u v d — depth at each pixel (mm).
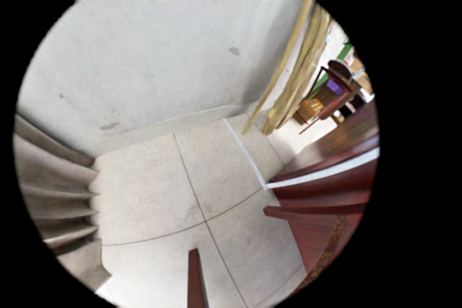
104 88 211
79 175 275
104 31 102
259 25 184
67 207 180
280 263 189
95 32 92
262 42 244
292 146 561
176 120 480
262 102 370
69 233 114
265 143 559
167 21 143
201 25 173
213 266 223
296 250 208
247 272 194
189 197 384
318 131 709
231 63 309
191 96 392
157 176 422
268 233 288
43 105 108
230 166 470
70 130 232
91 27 78
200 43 219
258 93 532
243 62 315
